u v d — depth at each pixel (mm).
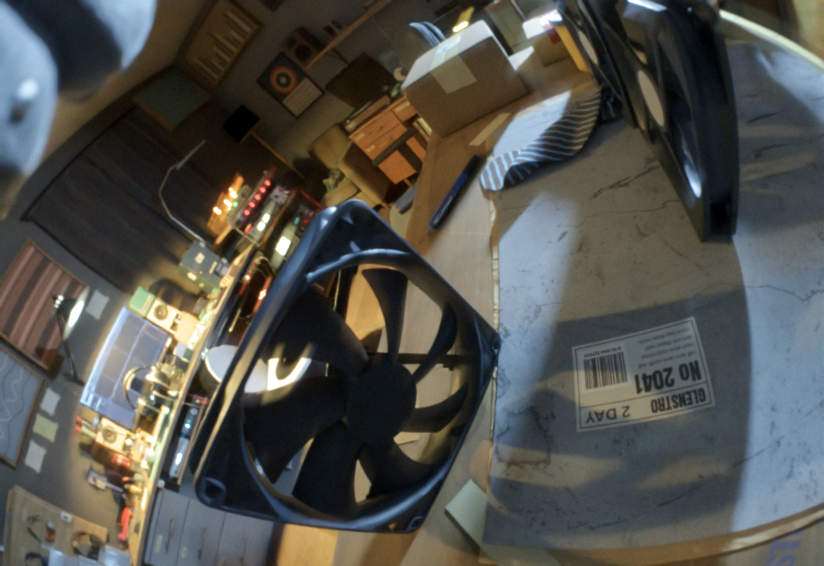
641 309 156
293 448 122
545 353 186
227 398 107
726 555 62
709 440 98
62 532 764
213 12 1545
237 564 1179
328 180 2394
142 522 898
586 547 110
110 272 1485
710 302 127
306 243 137
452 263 292
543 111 332
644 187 191
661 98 117
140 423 1466
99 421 1146
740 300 113
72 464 1015
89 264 1358
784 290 93
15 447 708
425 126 2052
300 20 1727
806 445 56
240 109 2216
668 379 127
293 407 128
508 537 137
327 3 1613
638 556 92
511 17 1220
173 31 1490
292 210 2455
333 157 2504
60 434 1013
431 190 396
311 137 2662
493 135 374
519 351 199
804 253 86
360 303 2070
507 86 378
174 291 1803
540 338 194
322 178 2640
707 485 88
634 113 205
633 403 135
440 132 459
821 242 77
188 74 2062
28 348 934
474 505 161
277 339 116
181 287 1876
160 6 1070
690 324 130
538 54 389
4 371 765
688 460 101
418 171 1411
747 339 103
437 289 177
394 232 143
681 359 127
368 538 189
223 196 2273
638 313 157
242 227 2410
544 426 162
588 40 198
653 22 72
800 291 84
